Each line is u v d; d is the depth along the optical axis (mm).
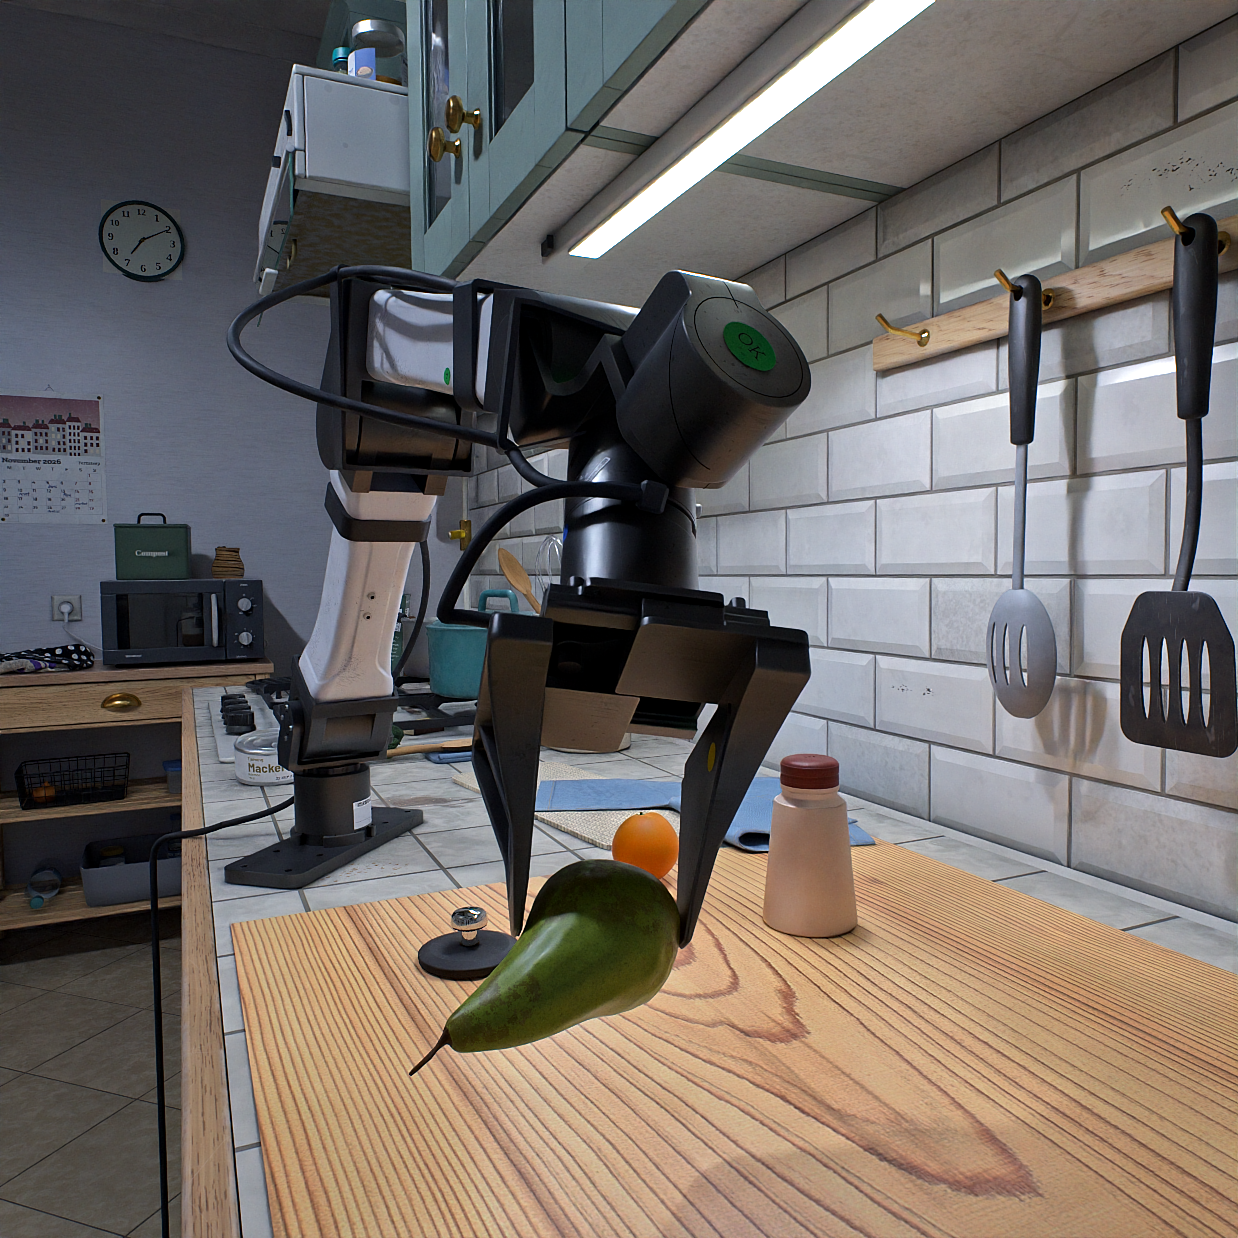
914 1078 434
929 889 689
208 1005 516
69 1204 1713
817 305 982
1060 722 724
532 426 415
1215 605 563
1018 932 606
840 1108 411
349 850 769
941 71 660
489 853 792
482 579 2110
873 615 916
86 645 3090
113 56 3056
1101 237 680
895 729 895
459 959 551
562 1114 408
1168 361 639
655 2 602
